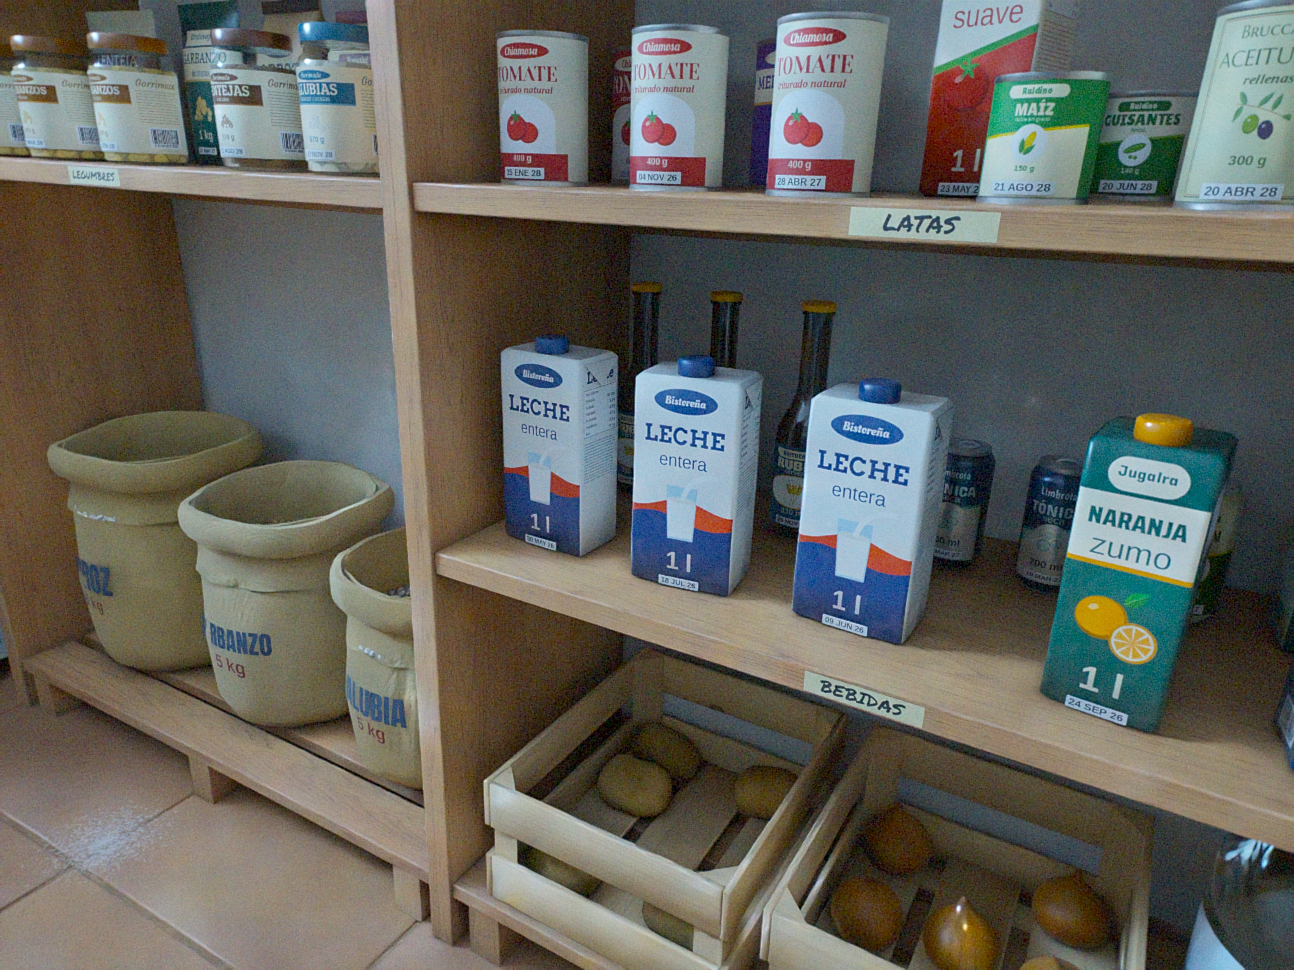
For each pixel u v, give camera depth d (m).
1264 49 0.462
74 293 1.299
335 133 0.804
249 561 1.086
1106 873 0.889
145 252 1.373
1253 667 0.660
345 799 1.058
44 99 1.002
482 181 0.775
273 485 1.261
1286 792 0.528
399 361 0.761
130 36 0.928
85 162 0.998
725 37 0.647
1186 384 0.775
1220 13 0.483
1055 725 0.582
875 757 0.968
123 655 1.270
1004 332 0.837
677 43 0.631
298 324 1.344
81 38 1.248
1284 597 0.692
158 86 0.951
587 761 1.052
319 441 1.395
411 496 0.801
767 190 0.628
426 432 0.774
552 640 1.017
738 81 0.901
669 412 0.708
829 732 0.971
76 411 1.331
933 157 0.658
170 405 1.453
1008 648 0.674
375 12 0.672
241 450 1.254
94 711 1.352
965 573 0.798
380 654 0.997
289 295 1.336
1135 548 0.551
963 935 0.815
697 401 0.695
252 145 0.874
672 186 0.662
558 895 0.869
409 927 0.988
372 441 1.332
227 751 1.139
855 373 0.921
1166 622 0.551
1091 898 0.859
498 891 0.916
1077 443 0.832
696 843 0.986
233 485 1.220
